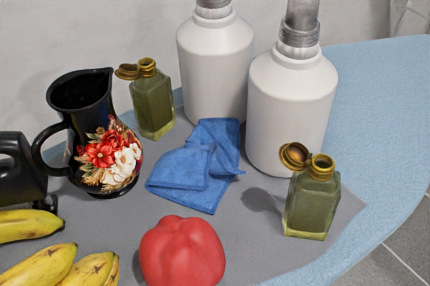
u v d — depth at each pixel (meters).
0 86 0.578
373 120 0.580
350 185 0.502
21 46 0.561
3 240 0.442
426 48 0.703
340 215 0.471
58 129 0.413
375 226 0.460
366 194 0.491
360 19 1.037
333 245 0.446
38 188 0.440
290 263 0.432
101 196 0.498
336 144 0.551
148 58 0.505
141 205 0.493
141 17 0.653
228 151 0.541
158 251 0.370
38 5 0.541
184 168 0.500
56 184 0.520
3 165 0.424
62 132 0.697
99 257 0.376
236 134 0.544
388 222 0.463
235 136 0.545
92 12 0.597
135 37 0.670
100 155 0.446
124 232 0.468
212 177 0.512
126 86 0.721
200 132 0.536
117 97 0.724
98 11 0.601
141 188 0.511
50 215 0.451
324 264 0.431
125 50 0.674
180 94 0.637
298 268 0.429
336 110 0.598
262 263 0.433
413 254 1.360
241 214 0.479
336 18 0.972
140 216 0.482
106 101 0.413
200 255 0.373
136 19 0.650
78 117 0.404
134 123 0.596
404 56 0.688
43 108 0.645
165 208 0.489
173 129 0.582
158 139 0.569
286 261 0.434
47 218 0.446
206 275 0.376
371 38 1.129
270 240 0.453
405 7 0.980
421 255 1.355
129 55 0.685
